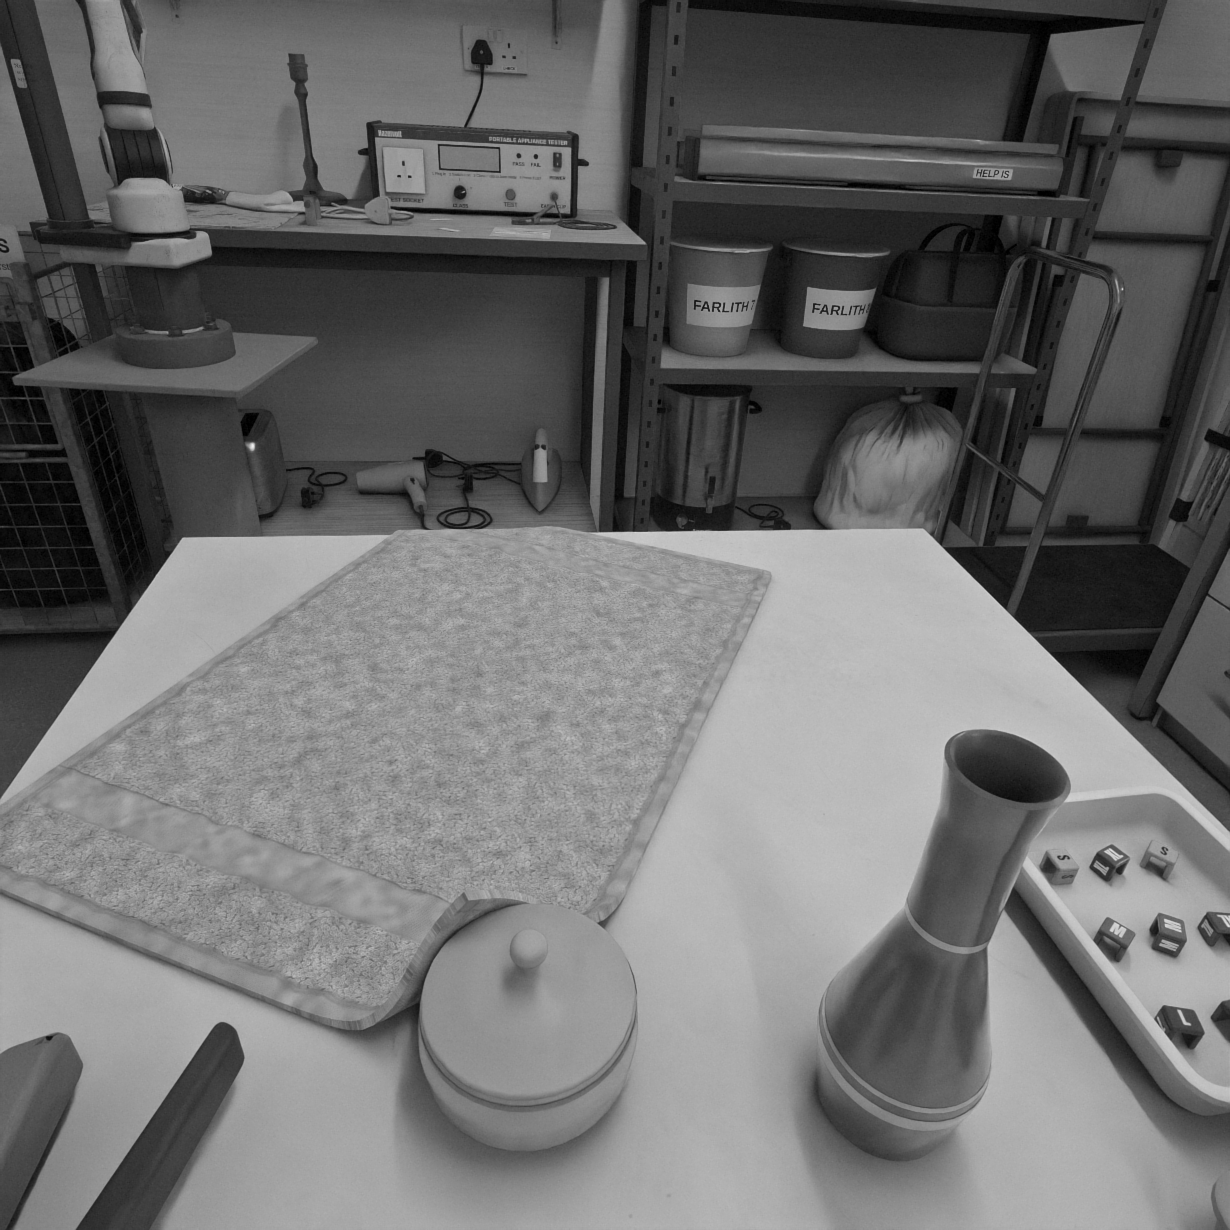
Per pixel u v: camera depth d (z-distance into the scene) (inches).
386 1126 12.10
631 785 18.20
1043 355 79.10
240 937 14.46
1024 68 80.90
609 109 78.85
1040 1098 12.94
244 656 21.57
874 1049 11.05
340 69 74.51
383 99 76.09
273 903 15.09
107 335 63.11
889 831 17.64
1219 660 65.64
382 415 91.05
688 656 22.60
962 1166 12.03
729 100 79.77
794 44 78.09
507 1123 11.11
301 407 89.46
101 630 75.29
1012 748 9.82
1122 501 99.20
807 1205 11.50
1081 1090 13.08
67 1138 11.75
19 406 67.69
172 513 57.92
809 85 80.00
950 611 25.77
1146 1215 11.61
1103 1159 12.21
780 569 27.58
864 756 19.68
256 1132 11.94
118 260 49.14
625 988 12.24
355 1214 11.13
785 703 21.30
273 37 72.69
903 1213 11.47
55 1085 11.41
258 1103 12.28
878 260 76.50
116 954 14.25
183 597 24.19
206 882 15.42
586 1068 11.22
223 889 15.30
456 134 70.00
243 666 21.19
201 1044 11.76
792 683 22.07
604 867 16.20
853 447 88.14
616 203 83.14
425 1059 11.69
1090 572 83.84
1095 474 97.31
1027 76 81.30
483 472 89.24
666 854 16.78
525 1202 11.35
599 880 15.92
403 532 28.09
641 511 82.06
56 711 67.74
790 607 25.48
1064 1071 13.33
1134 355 92.23
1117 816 17.58
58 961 14.08
